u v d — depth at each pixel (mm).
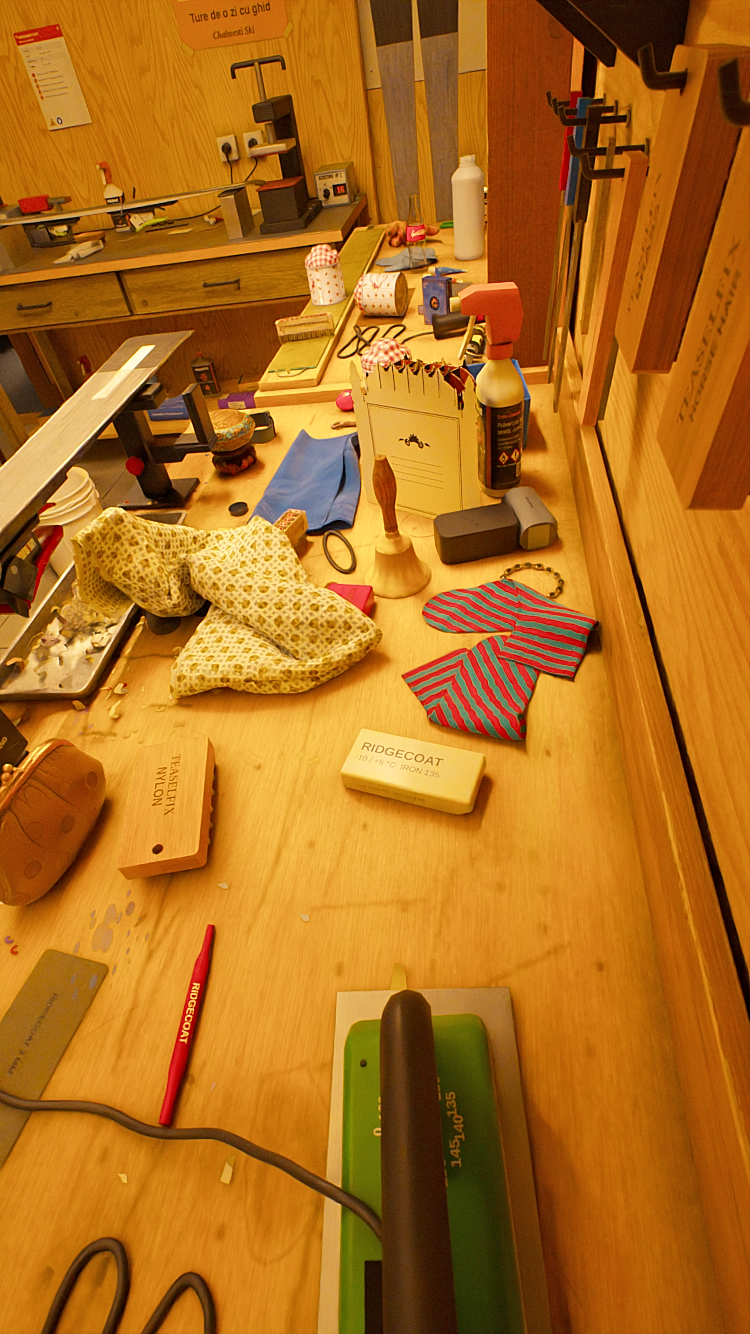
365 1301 291
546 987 430
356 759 557
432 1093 298
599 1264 332
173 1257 357
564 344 732
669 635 470
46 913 518
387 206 2876
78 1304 348
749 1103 299
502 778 552
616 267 484
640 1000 417
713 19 374
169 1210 372
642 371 341
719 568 368
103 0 2444
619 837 499
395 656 678
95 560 655
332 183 2558
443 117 1940
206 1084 416
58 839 519
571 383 889
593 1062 396
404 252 1831
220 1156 387
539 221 1014
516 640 662
